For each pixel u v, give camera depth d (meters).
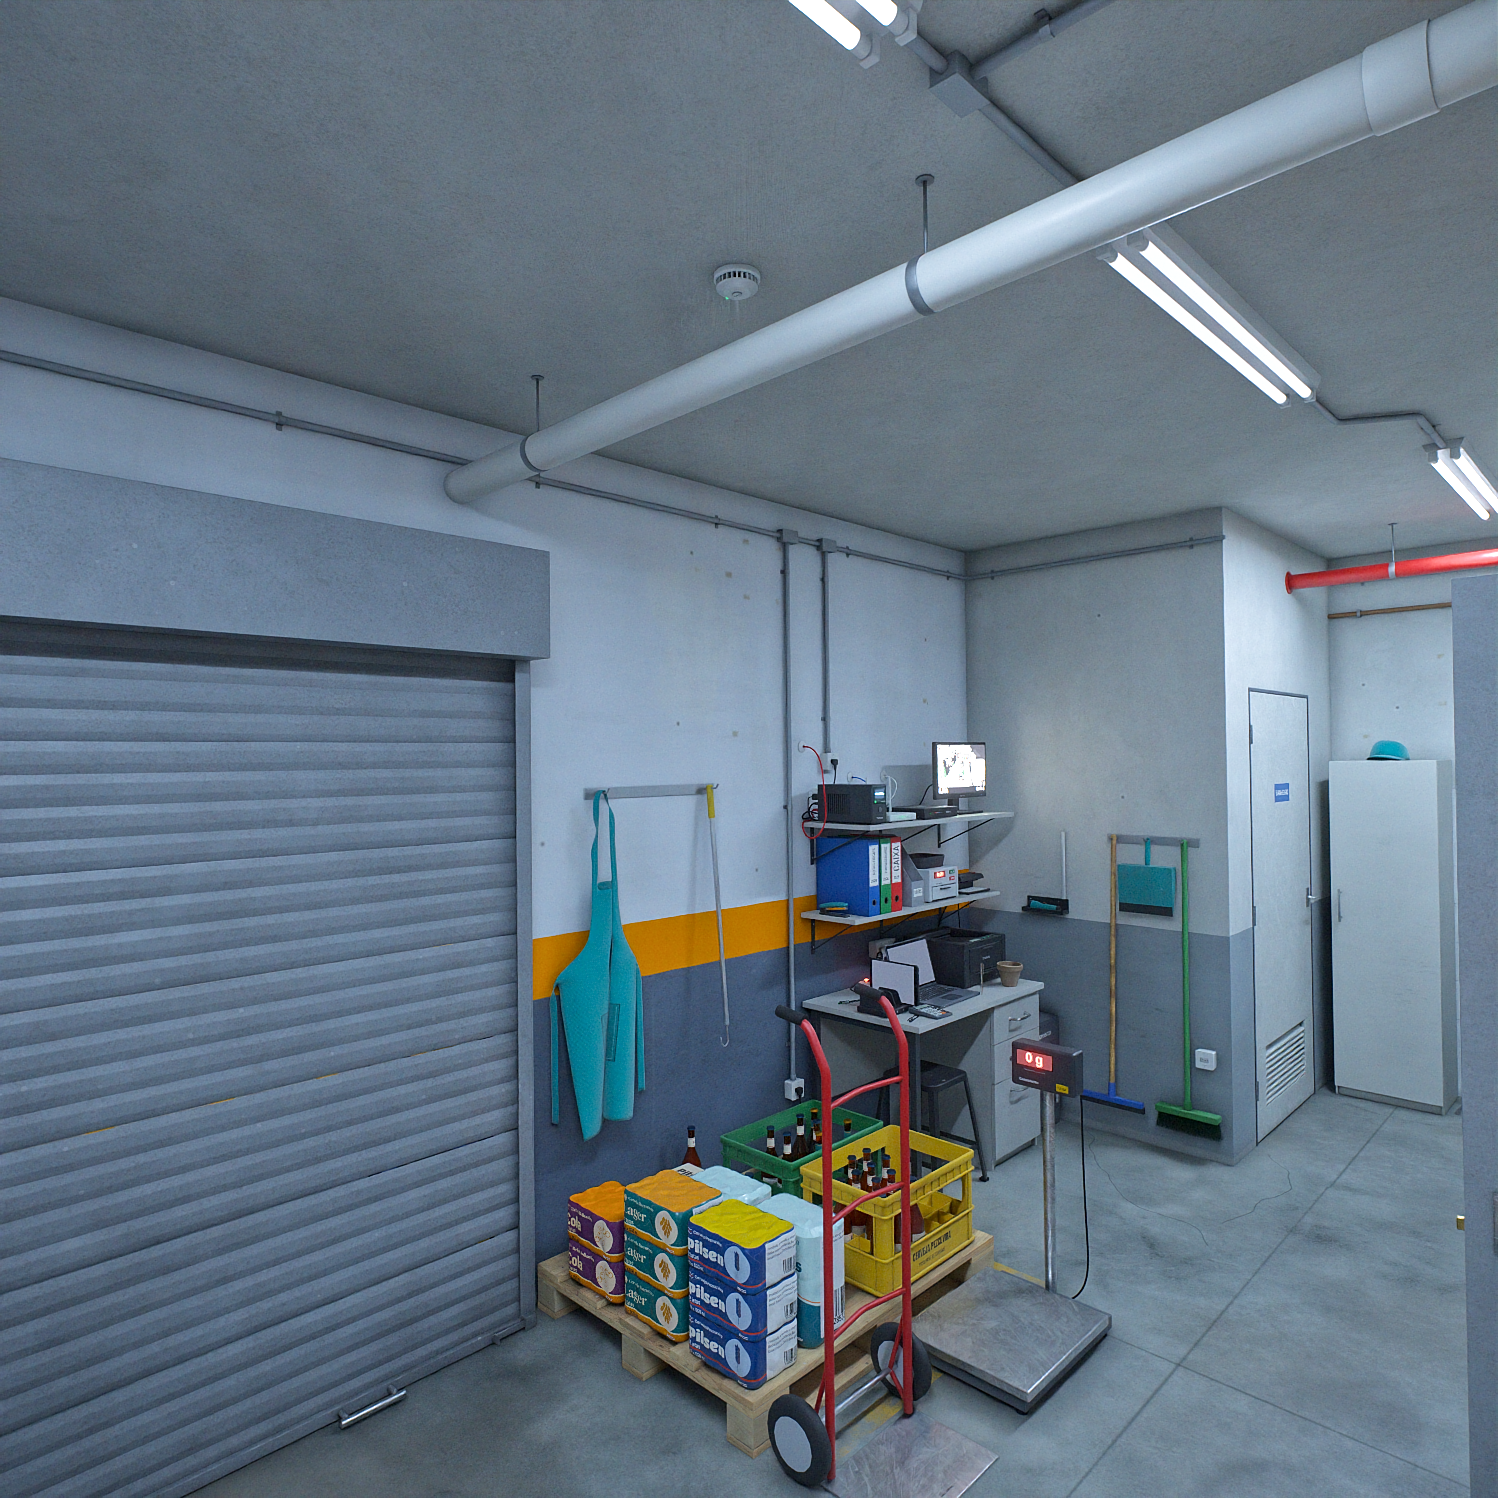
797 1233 2.712
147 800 2.387
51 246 2.005
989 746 5.026
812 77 1.531
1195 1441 2.516
